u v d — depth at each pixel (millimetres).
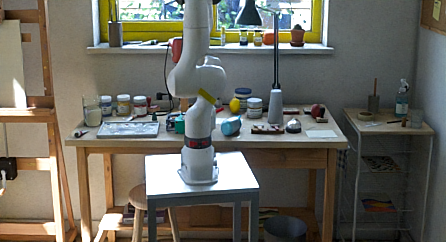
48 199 3295
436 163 2737
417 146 3018
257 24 2555
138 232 2642
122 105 2856
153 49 3012
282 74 3077
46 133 3192
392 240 3295
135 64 3081
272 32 3073
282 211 3164
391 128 2732
